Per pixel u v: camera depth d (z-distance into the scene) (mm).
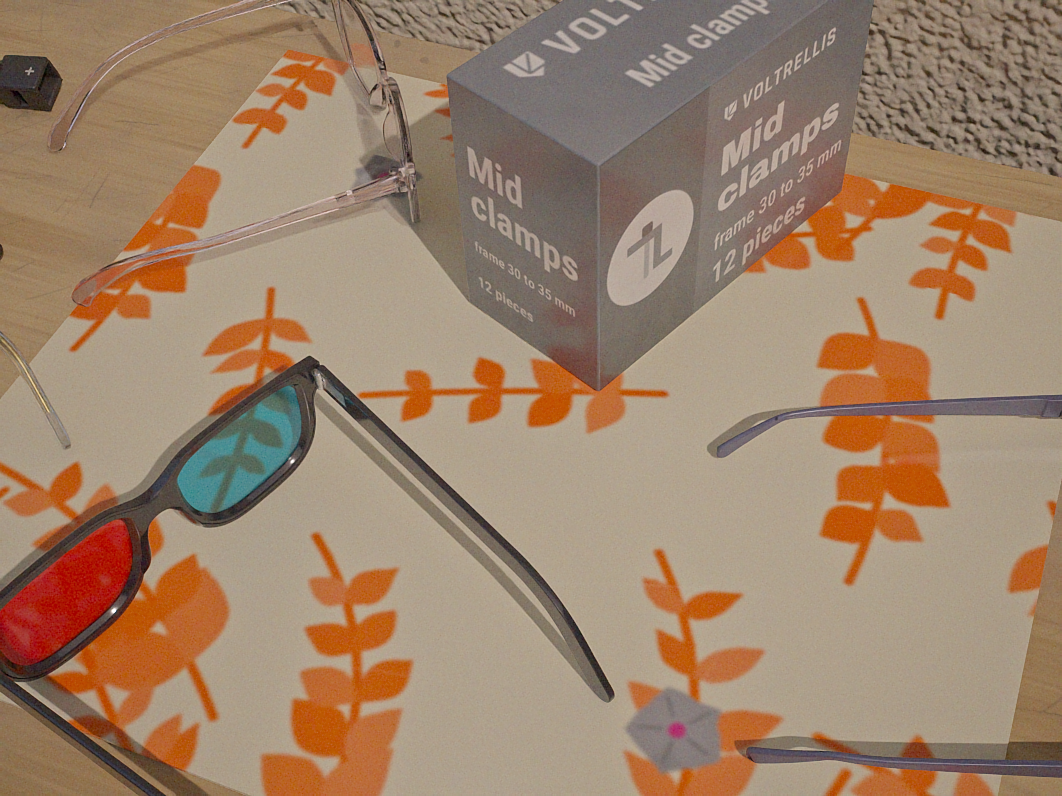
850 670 448
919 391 521
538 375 533
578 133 452
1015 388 520
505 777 429
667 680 448
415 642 460
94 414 528
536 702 445
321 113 638
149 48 679
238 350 547
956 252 566
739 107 488
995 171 600
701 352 537
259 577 479
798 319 546
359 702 447
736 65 472
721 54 475
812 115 533
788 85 506
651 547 481
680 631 459
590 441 511
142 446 518
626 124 454
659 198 481
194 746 440
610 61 475
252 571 481
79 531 434
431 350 543
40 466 513
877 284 557
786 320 546
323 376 481
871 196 590
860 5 514
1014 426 509
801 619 461
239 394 532
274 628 466
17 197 613
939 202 586
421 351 543
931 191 593
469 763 432
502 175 485
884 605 463
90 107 651
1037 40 601
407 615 467
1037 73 612
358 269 573
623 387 527
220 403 530
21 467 513
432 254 577
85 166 624
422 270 571
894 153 610
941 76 631
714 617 462
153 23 692
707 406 520
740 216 533
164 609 472
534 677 451
